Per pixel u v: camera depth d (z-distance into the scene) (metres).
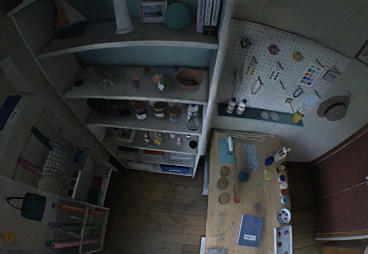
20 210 0.591
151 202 1.758
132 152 1.514
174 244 1.520
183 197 1.807
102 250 1.405
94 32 0.541
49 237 0.807
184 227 1.625
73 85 0.785
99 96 0.741
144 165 1.736
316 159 1.816
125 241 1.496
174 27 0.494
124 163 1.814
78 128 1.271
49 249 0.751
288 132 1.366
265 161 1.218
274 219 1.013
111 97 0.745
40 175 0.709
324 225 1.404
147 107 1.084
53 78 0.640
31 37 0.417
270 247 0.903
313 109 1.037
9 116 0.454
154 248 1.483
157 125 1.009
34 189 0.610
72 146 1.200
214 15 0.434
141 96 0.736
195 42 0.469
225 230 0.984
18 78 0.494
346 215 1.105
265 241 0.930
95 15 0.574
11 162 0.570
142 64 0.860
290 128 1.305
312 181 1.857
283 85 0.875
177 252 1.473
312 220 1.611
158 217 1.672
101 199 1.458
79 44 0.488
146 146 1.281
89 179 1.485
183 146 1.293
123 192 1.796
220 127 1.418
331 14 0.430
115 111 1.060
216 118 1.306
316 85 0.811
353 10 0.350
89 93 0.747
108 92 0.750
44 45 0.514
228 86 0.958
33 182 0.746
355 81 0.697
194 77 0.796
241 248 0.913
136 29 0.529
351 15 0.377
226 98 1.055
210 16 0.440
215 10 0.418
